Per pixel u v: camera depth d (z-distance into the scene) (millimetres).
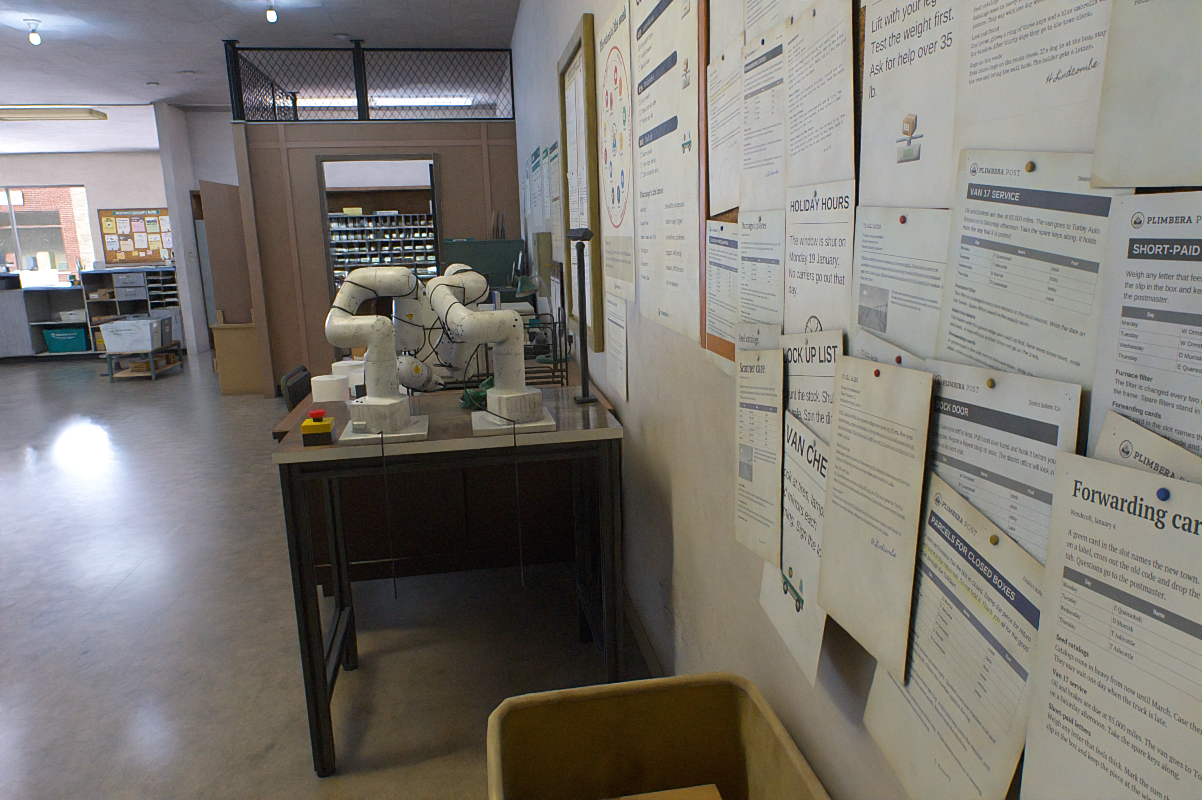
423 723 2318
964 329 770
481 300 2181
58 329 9943
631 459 2661
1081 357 623
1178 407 537
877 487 908
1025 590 679
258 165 6911
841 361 999
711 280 1578
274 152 6912
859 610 945
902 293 878
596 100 2896
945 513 790
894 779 1017
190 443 5659
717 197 1518
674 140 1858
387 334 1977
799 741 1330
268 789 2059
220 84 8605
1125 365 579
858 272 974
